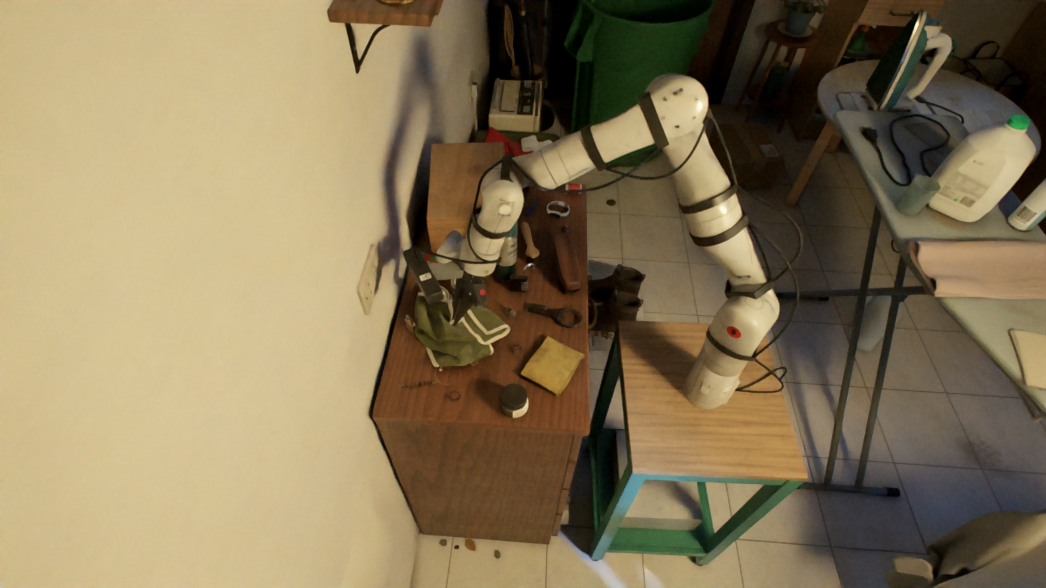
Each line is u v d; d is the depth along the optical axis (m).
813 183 2.889
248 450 0.646
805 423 2.033
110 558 0.438
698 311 2.353
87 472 0.409
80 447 0.402
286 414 0.742
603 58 2.515
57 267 0.373
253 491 0.664
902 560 1.331
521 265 1.361
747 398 1.253
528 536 1.706
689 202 0.937
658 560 1.734
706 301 2.387
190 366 0.525
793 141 3.117
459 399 1.129
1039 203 1.323
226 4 0.546
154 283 0.469
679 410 1.233
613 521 1.410
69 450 0.392
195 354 0.532
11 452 0.348
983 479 1.907
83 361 0.399
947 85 2.561
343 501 1.002
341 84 0.864
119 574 0.449
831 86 2.546
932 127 1.661
